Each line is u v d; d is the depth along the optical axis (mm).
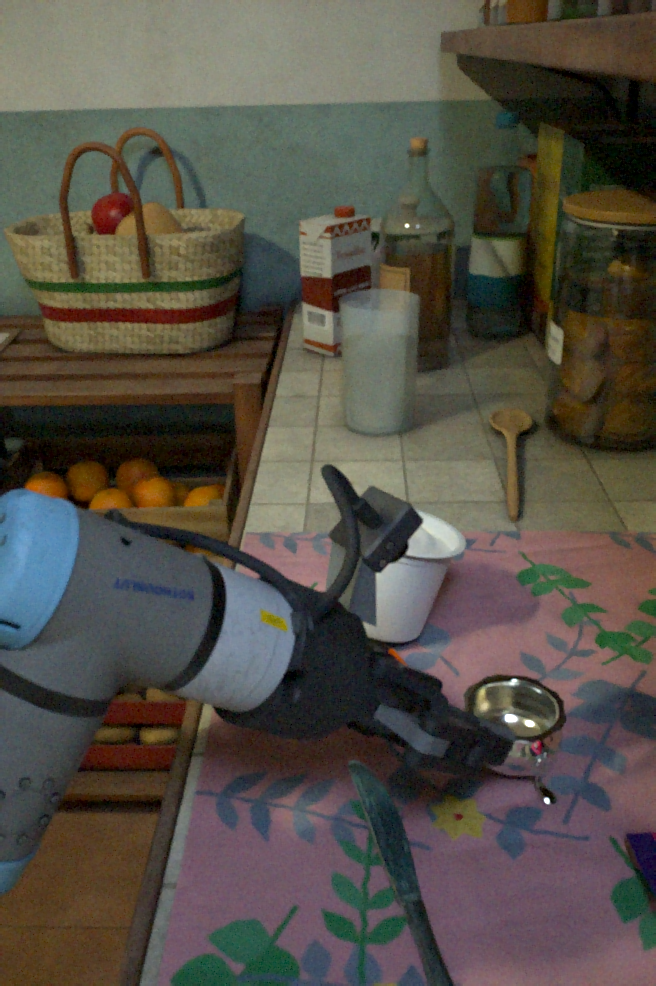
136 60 1428
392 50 1411
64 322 1374
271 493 910
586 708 607
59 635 346
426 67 1421
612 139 1047
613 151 1010
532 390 1155
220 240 1296
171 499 1502
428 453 988
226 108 1456
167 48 1419
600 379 964
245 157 1489
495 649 668
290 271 1573
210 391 1238
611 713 602
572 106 1439
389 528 435
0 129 1480
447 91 1436
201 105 1456
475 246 1310
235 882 488
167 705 1561
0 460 371
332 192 1511
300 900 477
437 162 1484
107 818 1669
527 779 551
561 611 710
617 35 436
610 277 901
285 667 407
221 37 1410
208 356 1399
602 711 604
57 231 1467
